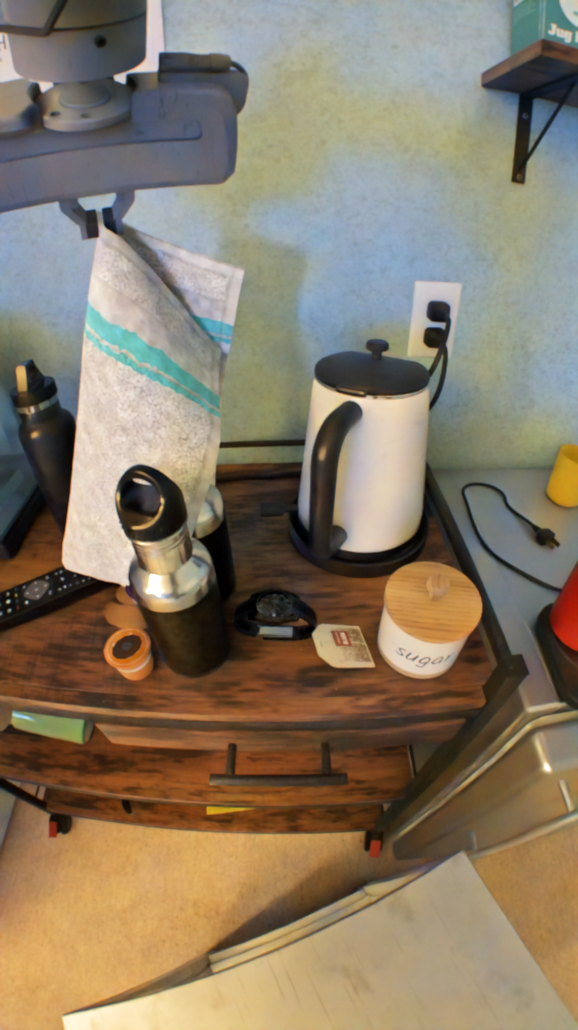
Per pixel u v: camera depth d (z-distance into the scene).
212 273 0.313
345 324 0.562
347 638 0.392
